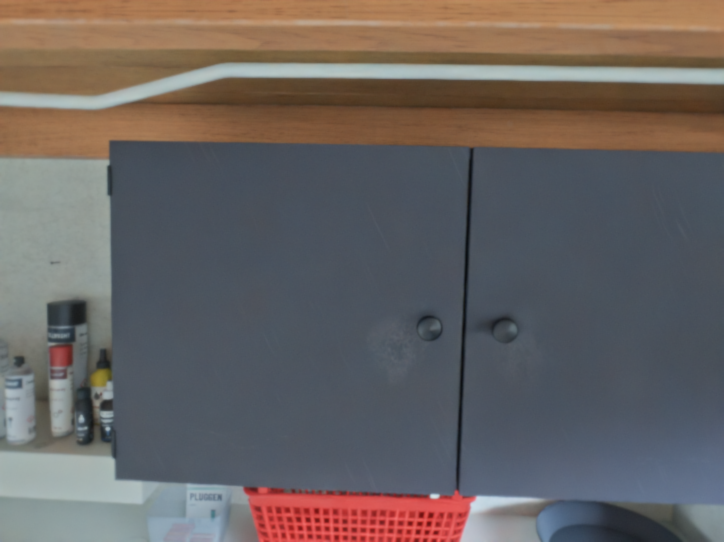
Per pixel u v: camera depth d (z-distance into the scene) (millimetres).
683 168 596
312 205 616
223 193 618
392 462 637
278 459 642
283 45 323
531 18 284
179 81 358
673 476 626
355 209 614
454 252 614
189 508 883
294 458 642
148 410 644
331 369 631
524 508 945
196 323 632
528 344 619
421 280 618
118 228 626
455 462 634
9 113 871
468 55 598
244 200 618
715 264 604
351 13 287
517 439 629
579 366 619
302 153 611
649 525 867
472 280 616
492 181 606
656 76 347
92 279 940
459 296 618
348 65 354
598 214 604
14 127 873
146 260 628
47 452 742
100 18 292
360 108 849
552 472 631
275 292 626
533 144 844
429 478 637
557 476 631
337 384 632
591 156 599
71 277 941
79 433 767
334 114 852
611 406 622
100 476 738
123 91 360
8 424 759
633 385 619
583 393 622
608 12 282
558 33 292
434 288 618
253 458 643
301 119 854
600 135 839
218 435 643
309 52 601
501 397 626
